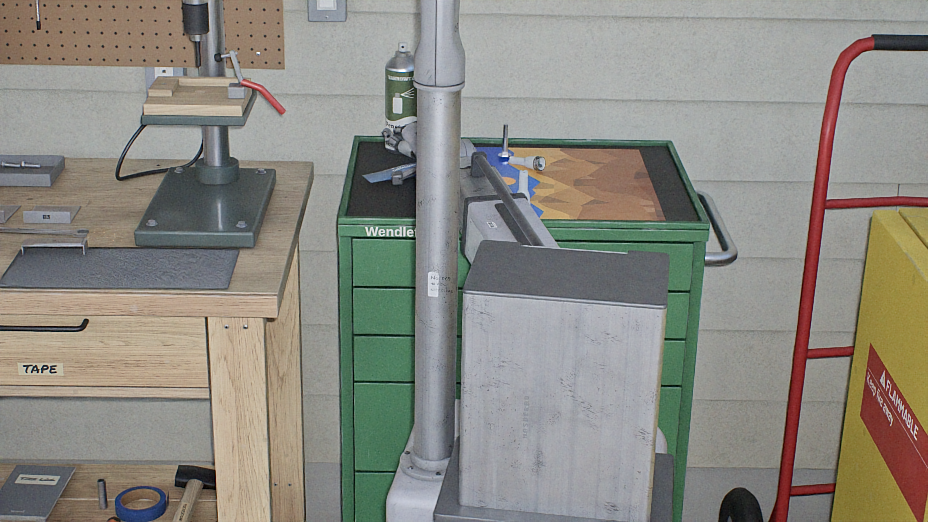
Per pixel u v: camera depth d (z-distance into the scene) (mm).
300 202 2629
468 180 2226
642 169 2682
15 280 2266
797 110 2857
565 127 2863
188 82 2478
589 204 2504
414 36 2791
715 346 3052
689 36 2796
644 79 2822
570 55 2806
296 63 2805
